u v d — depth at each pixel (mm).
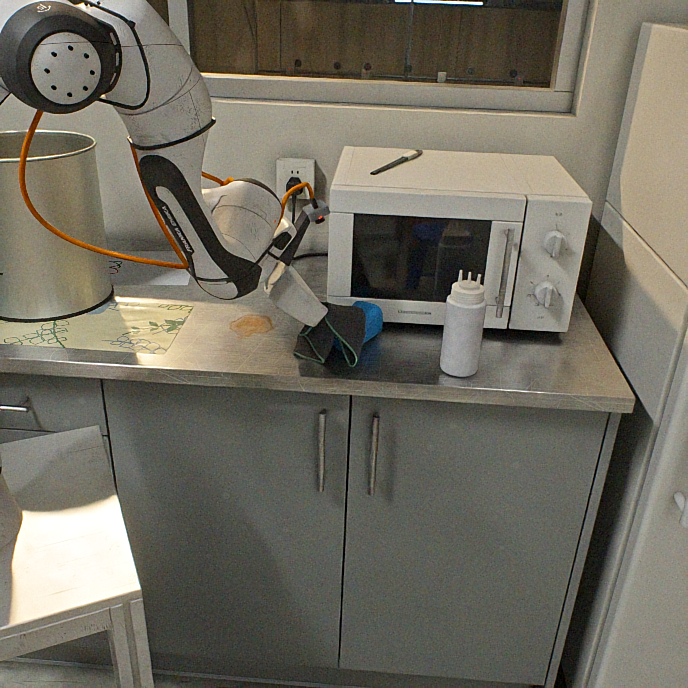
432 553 1417
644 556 1318
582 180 1642
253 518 1410
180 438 1335
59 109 710
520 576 1427
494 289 1332
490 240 1290
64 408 1324
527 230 1277
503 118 1594
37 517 993
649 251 1339
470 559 1417
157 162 867
